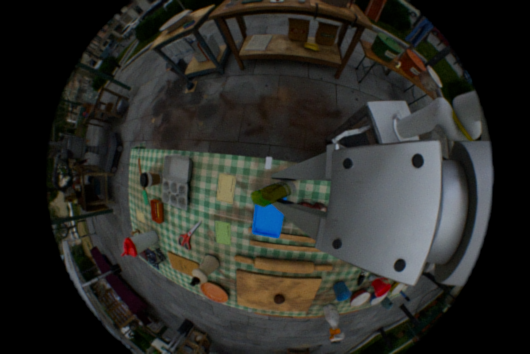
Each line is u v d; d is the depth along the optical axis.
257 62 1.172
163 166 0.499
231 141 1.207
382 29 0.798
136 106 1.401
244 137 1.193
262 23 1.156
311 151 1.135
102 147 1.061
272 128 1.166
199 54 0.945
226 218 0.468
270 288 0.439
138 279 1.538
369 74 1.034
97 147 0.944
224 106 1.211
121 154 1.445
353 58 1.047
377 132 0.441
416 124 0.279
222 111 1.212
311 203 0.437
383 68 0.978
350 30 1.010
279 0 0.345
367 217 0.052
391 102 0.411
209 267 0.409
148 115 1.348
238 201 0.462
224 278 0.477
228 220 0.467
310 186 0.437
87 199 0.986
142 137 1.357
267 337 1.215
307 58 0.911
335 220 0.068
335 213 0.069
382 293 0.326
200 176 0.477
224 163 0.466
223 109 1.212
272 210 0.358
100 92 0.687
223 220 0.469
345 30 0.612
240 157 0.459
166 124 1.295
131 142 1.398
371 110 0.428
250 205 0.458
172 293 1.381
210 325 1.329
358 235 0.054
